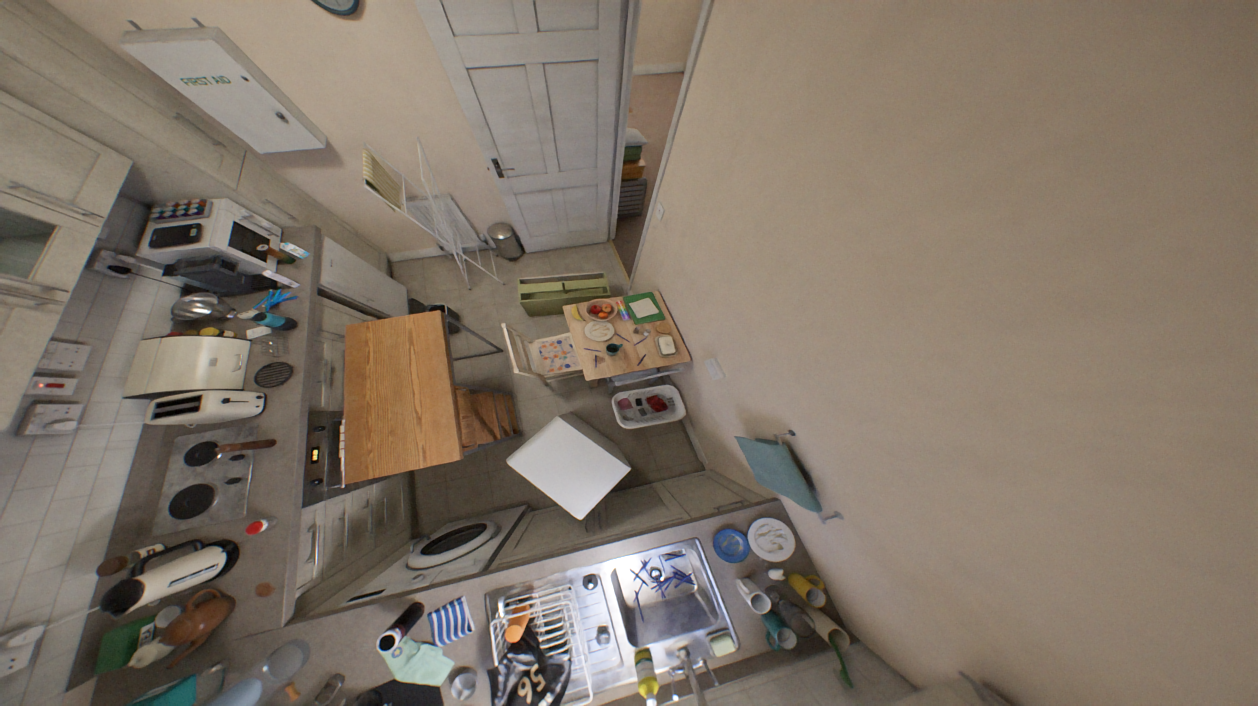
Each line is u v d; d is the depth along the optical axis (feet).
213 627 2.998
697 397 5.679
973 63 1.220
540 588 3.384
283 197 5.420
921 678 2.502
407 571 4.054
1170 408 1.038
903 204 1.597
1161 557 1.153
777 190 2.368
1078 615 1.435
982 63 1.198
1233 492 0.977
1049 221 1.161
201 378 3.864
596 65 4.470
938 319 1.606
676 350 5.168
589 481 3.944
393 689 2.988
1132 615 1.270
